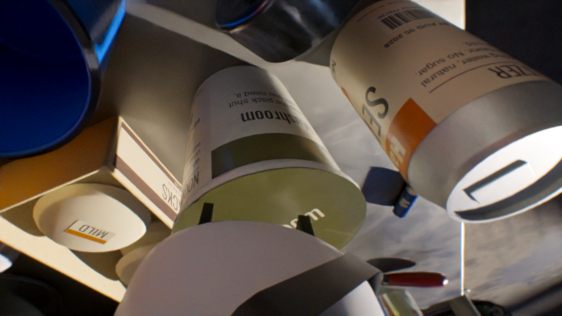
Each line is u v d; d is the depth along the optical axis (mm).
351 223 153
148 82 208
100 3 125
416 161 125
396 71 142
